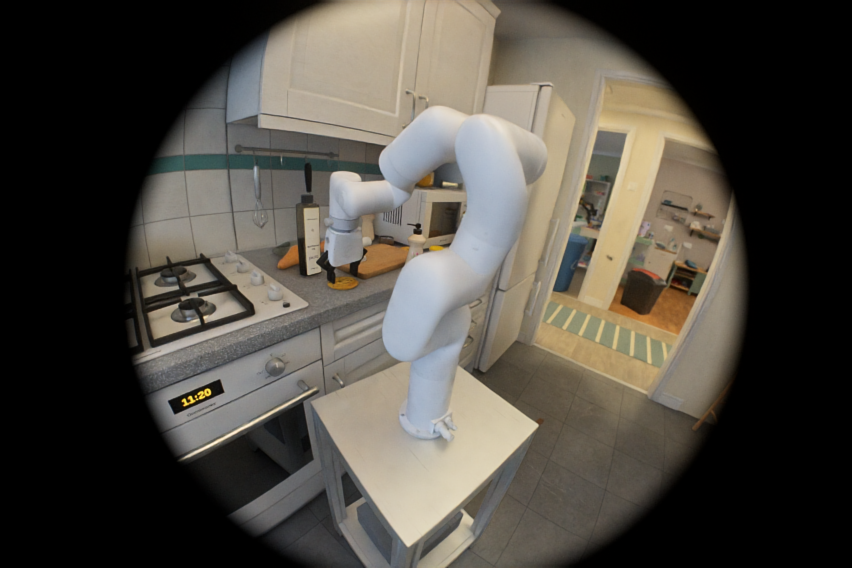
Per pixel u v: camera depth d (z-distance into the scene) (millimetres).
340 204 587
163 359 422
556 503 1091
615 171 5579
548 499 1108
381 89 866
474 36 1109
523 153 345
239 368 540
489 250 373
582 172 1707
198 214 814
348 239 710
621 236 2883
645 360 2236
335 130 801
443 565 745
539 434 1449
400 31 828
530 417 1559
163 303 503
